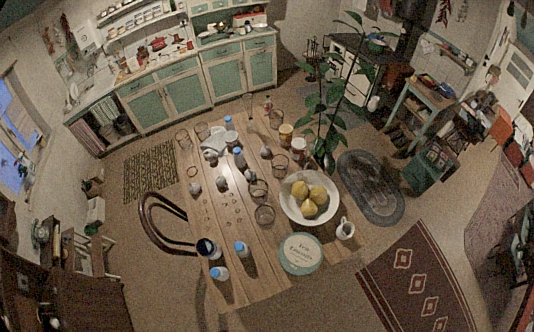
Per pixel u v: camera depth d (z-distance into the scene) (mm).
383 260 1316
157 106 1909
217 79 2091
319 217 789
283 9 2087
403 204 1587
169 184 1759
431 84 1418
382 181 1741
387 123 2013
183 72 1764
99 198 1541
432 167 1417
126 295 1102
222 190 900
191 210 840
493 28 555
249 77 2258
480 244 1195
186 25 1759
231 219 819
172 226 1521
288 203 833
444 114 1542
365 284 1221
